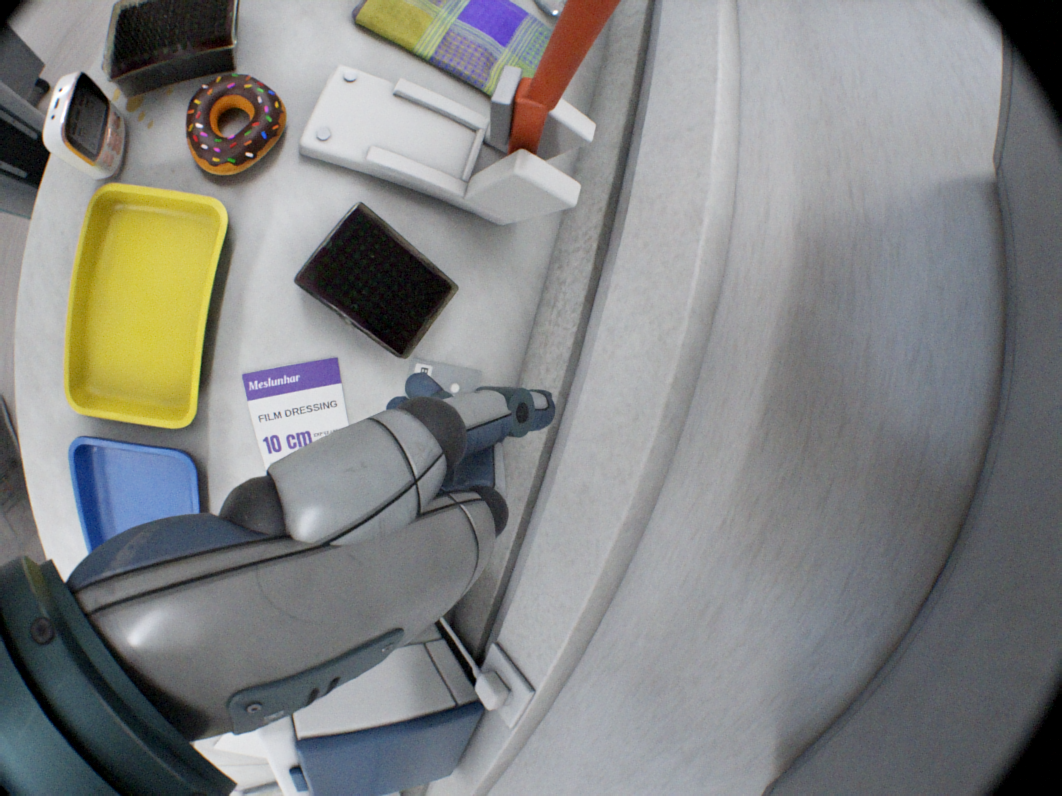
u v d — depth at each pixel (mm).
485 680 328
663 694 237
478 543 82
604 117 364
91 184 141
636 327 277
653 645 261
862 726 76
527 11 293
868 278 155
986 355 83
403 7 218
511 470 443
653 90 263
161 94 148
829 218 176
